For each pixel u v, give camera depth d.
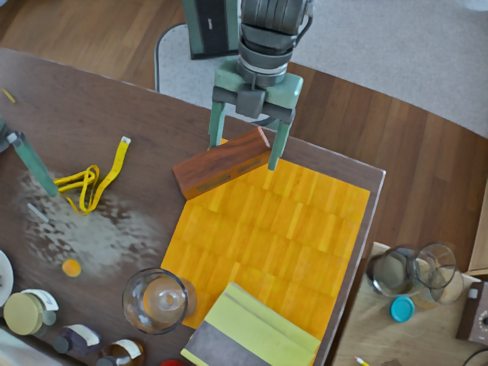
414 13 1.740
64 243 0.683
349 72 1.672
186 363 0.635
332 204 0.684
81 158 0.716
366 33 1.715
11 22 1.806
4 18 1.817
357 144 1.607
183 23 1.457
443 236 1.517
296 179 0.695
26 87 0.754
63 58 1.736
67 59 1.733
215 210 0.687
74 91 0.747
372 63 1.680
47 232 0.688
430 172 1.575
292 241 0.673
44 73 0.759
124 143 0.698
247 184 0.695
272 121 1.369
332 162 0.702
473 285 0.817
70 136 0.726
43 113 0.739
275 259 0.667
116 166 0.708
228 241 0.675
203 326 0.595
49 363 0.622
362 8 1.746
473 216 1.529
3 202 0.703
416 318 0.828
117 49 1.734
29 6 1.822
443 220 1.530
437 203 1.546
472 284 0.824
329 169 0.700
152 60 1.714
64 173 0.711
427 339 0.817
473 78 1.660
